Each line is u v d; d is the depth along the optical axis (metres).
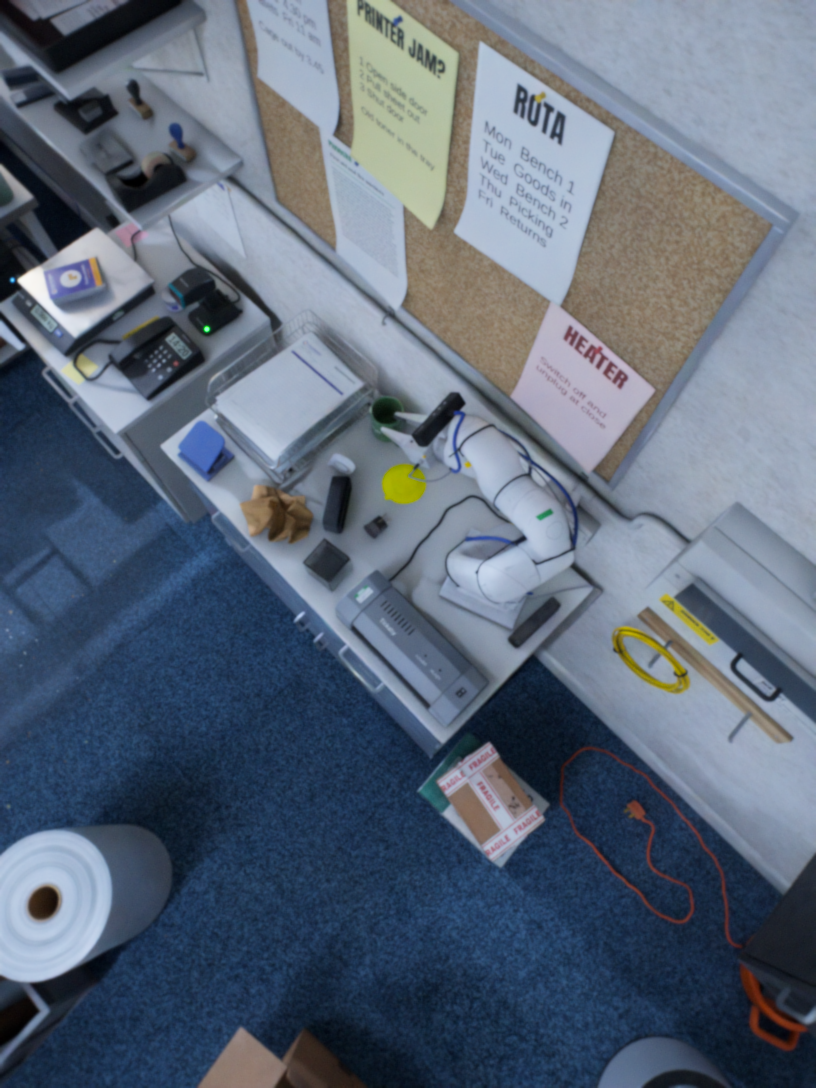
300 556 1.719
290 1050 2.004
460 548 1.427
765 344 0.866
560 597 1.696
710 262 0.829
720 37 0.664
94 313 2.003
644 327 0.985
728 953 2.196
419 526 1.752
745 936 2.214
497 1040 2.103
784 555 1.079
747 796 1.945
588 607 1.851
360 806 2.323
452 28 0.876
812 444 0.919
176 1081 2.052
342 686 2.459
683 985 2.163
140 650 2.487
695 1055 2.022
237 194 1.678
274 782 2.343
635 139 0.791
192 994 2.127
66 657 2.473
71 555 2.604
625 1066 2.011
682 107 0.738
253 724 2.407
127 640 2.499
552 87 0.826
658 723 2.079
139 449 2.072
